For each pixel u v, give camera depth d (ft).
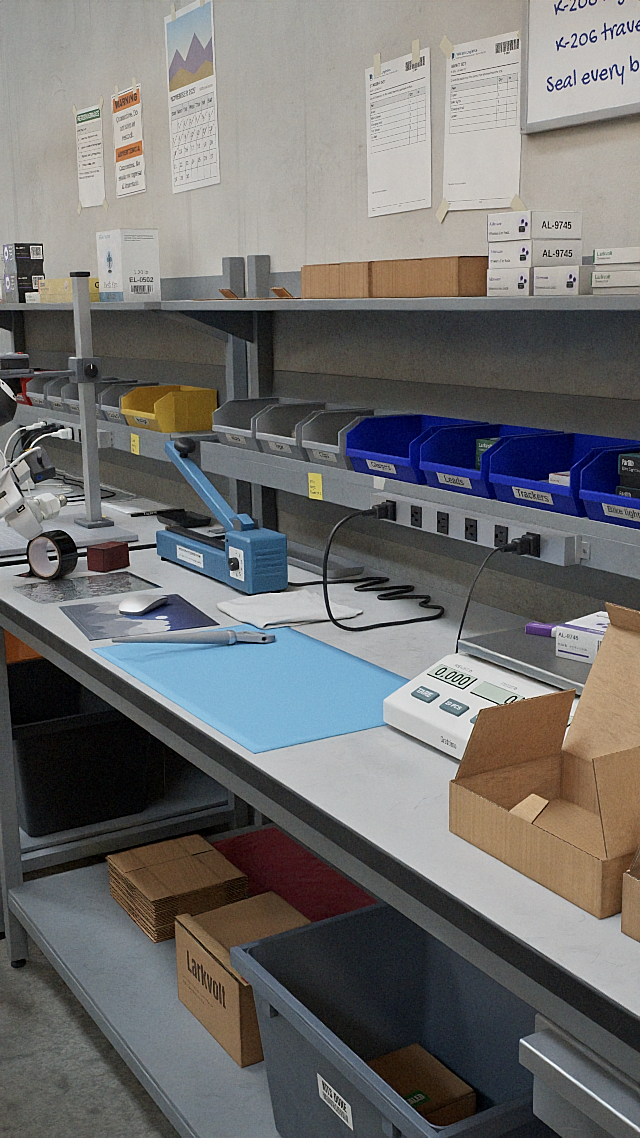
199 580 8.446
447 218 7.521
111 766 10.276
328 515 9.139
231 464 8.997
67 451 13.917
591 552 5.864
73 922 8.714
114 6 11.305
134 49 11.053
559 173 6.647
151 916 8.406
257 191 9.476
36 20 13.046
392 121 7.868
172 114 10.552
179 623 7.315
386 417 7.770
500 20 6.893
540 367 6.972
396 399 8.195
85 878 9.374
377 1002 6.794
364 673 6.281
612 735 4.457
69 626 7.308
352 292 7.251
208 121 10.007
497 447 6.594
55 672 11.597
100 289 10.764
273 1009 6.078
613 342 6.462
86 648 6.839
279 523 9.847
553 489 6.087
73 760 10.080
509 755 4.473
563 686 4.998
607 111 6.219
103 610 7.652
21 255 12.521
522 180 6.904
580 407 6.707
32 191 13.822
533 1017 6.221
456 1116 6.399
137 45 10.989
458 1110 6.399
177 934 7.605
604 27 6.182
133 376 11.966
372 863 4.360
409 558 8.336
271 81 9.092
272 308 7.747
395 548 8.466
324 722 5.567
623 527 5.662
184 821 10.475
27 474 8.124
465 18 7.145
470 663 5.470
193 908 8.499
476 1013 6.619
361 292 7.170
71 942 8.442
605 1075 3.541
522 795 4.568
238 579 7.984
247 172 9.573
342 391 8.757
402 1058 6.726
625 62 6.095
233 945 7.318
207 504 8.473
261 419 8.682
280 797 4.913
